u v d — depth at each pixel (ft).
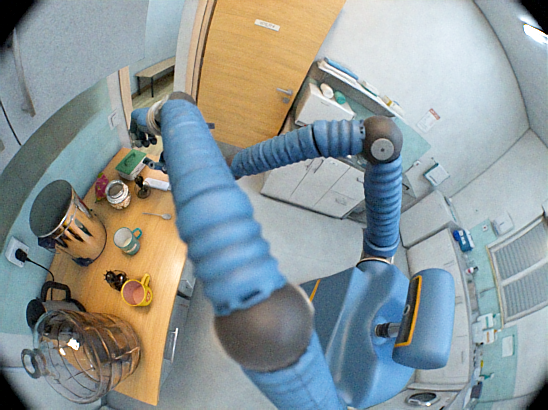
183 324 3.233
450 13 1.454
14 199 0.509
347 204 6.529
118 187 1.983
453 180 6.725
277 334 0.420
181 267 2.006
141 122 1.070
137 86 7.083
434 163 6.260
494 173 4.913
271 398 0.500
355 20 2.860
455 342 3.764
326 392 0.526
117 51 0.743
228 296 0.467
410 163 6.582
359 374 0.924
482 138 4.328
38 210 0.753
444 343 0.534
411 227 8.297
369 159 1.114
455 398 1.727
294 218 6.884
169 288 1.816
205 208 0.504
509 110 2.626
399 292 1.310
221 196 0.531
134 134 1.409
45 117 0.409
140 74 6.387
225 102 5.062
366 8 2.468
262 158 1.419
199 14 2.680
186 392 2.723
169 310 1.683
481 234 5.360
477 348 3.025
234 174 1.650
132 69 5.895
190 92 4.741
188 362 3.237
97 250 1.523
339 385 0.949
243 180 6.953
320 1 2.369
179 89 4.638
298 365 0.460
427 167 6.544
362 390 0.810
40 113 0.354
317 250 6.495
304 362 0.472
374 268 1.659
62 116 0.949
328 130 1.117
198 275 0.495
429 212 7.348
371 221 1.507
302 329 0.458
